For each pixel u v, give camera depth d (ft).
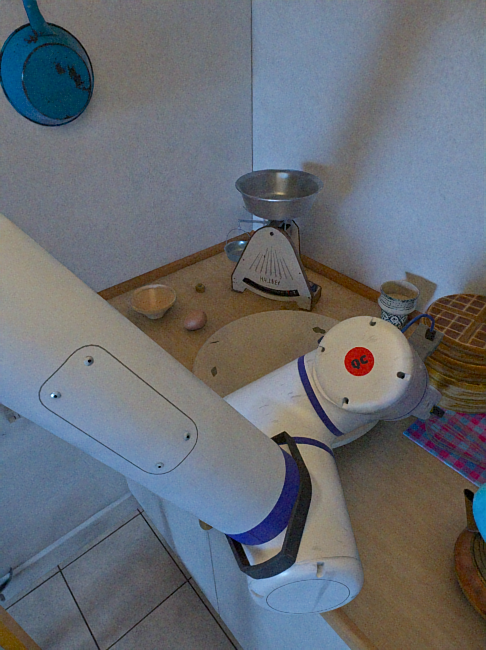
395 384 1.349
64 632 4.231
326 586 1.154
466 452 2.337
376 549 1.953
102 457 0.910
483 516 0.768
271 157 3.792
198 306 3.471
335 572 1.118
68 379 0.784
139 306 3.339
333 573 1.117
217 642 4.147
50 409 0.802
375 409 1.376
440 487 2.188
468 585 1.699
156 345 0.969
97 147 3.012
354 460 2.322
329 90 3.074
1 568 4.269
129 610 4.375
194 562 3.787
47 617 4.335
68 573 4.663
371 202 3.193
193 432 0.949
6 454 3.622
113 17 2.712
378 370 1.383
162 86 3.118
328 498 1.272
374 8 2.604
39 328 0.744
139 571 4.669
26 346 0.737
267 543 1.160
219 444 0.996
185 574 4.638
